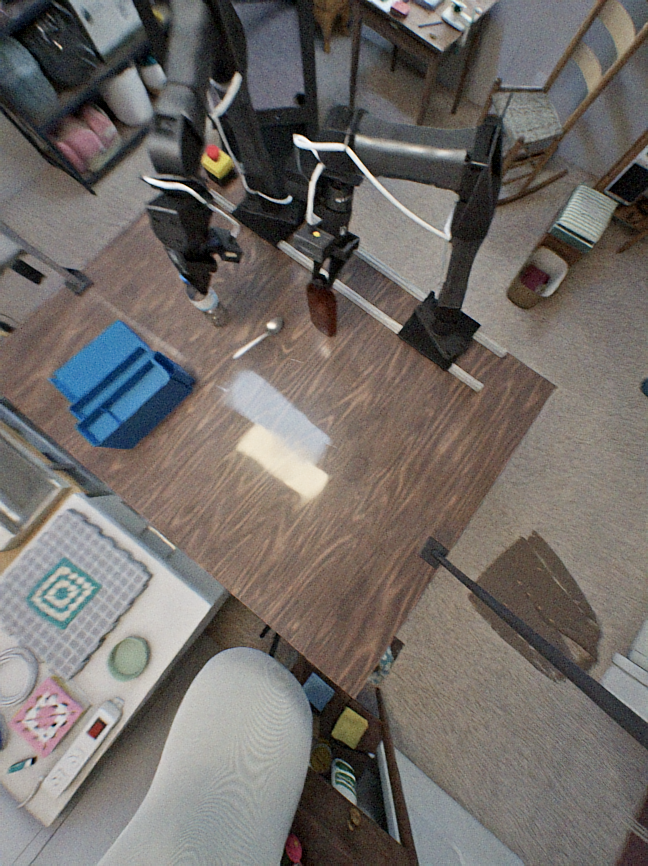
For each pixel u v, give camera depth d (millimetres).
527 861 1314
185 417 784
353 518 753
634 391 1724
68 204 1817
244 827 442
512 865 1233
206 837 397
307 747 662
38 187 1827
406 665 1431
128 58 1591
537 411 821
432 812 1180
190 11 417
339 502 759
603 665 1461
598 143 1863
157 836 380
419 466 782
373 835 776
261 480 762
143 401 706
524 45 1722
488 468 788
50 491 781
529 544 1552
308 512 752
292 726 647
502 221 1905
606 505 1606
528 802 1348
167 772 496
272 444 779
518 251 1866
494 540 1548
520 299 1726
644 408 1711
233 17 461
